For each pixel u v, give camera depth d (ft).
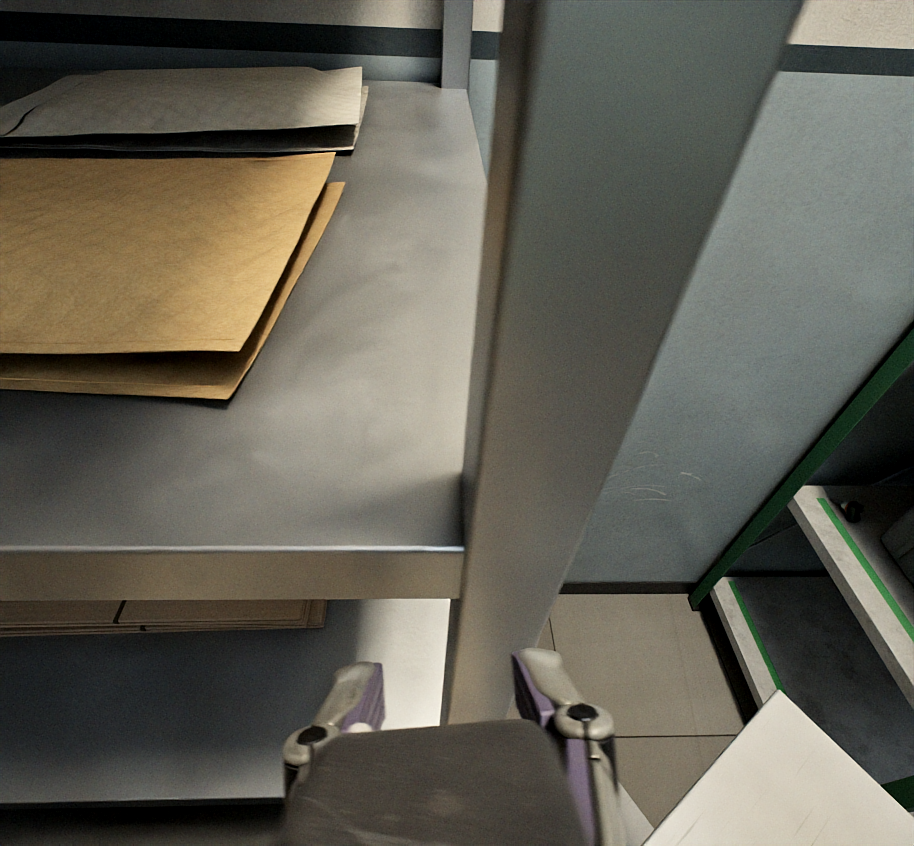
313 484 0.480
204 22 1.686
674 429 3.168
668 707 4.081
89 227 0.669
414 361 0.623
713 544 4.182
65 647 1.536
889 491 3.489
